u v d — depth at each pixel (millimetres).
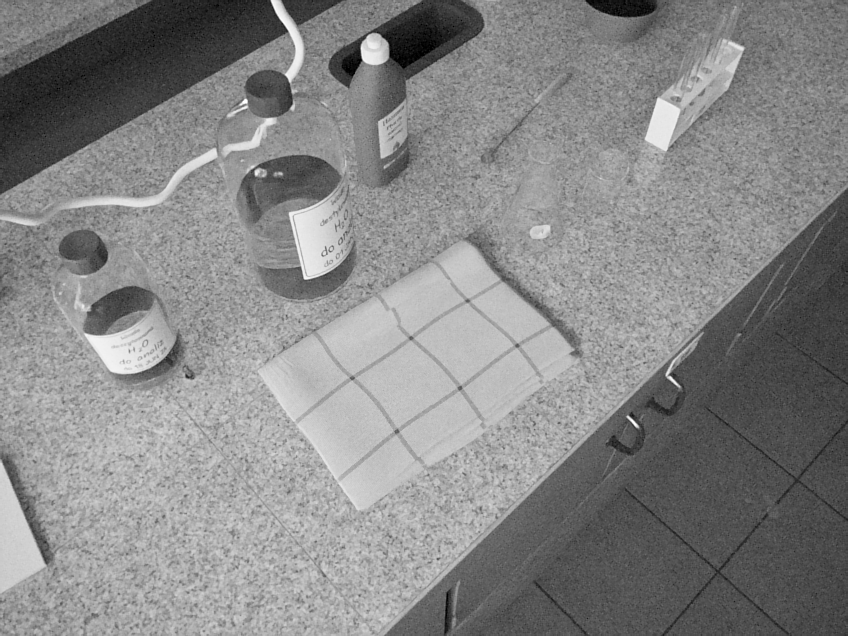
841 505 1757
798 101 1190
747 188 1098
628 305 996
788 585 1666
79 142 1302
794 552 1703
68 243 777
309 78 1231
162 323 875
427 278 999
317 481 875
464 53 1258
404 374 940
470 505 858
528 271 1026
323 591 811
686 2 1321
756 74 1223
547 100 1195
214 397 933
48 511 860
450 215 1079
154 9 1405
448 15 1339
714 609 1641
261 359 960
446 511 855
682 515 1750
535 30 1287
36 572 825
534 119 1176
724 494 1774
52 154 1288
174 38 1442
